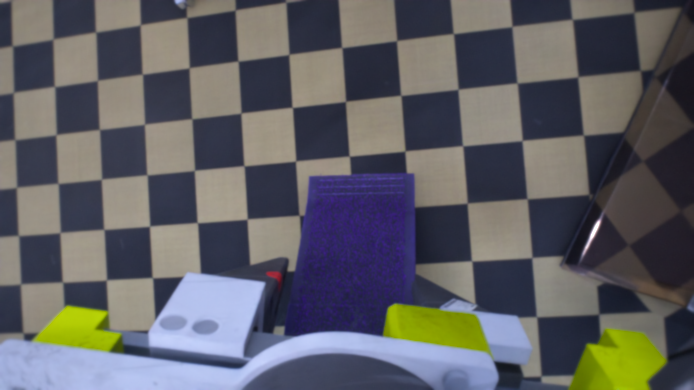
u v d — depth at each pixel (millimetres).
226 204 238
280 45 235
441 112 222
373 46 228
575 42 213
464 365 100
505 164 216
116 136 249
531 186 214
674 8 206
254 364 105
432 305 159
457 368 100
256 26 238
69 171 253
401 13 226
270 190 234
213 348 112
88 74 253
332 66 231
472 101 219
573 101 212
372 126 227
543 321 212
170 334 111
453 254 219
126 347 127
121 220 247
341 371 95
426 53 224
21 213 257
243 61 238
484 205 217
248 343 118
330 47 231
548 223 212
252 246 235
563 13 214
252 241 235
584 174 211
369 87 228
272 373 100
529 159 215
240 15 239
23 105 259
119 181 248
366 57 228
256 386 99
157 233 243
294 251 231
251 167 236
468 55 220
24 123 258
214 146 240
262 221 234
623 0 210
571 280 210
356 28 229
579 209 210
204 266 239
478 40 220
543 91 214
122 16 250
